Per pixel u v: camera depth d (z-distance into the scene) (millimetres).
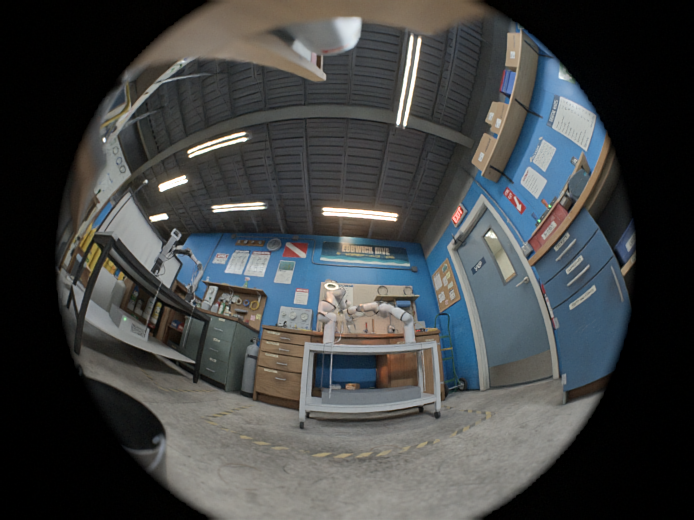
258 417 772
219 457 181
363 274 2866
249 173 2513
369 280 2803
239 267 2761
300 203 3137
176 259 1579
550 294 403
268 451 373
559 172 403
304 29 87
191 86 804
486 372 1167
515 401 450
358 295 2599
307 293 2586
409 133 1946
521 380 671
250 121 1406
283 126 1897
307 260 2965
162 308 1219
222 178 2439
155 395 281
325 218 3419
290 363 1455
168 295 814
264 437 504
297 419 928
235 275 2656
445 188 2420
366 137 2079
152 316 1145
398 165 2422
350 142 2159
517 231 1041
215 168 2263
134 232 776
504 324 1156
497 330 1238
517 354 858
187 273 2540
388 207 3113
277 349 1526
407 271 2957
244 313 2272
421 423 773
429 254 2998
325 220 3449
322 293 2580
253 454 307
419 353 1404
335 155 2321
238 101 1400
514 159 898
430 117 1603
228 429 439
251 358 1475
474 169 1593
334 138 2080
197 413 428
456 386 1405
